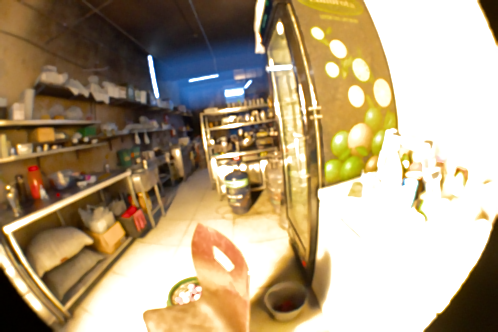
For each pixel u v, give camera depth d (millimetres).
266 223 1786
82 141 1596
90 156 1714
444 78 318
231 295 350
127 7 1833
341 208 487
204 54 4540
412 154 615
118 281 785
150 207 1910
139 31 2628
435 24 255
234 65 4982
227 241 437
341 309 317
